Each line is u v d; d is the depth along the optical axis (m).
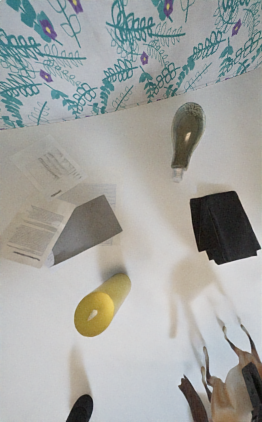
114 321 0.365
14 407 0.342
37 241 0.403
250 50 0.458
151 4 0.323
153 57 0.391
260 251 0.397
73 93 0.415
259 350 0.354
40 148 0.459
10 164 0.448
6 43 0.325
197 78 0.472
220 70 0.475
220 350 0.353
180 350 0.353
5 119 0.445
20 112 0.434
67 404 0.340
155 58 0.394
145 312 0.368
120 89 0.434
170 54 0.397
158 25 0.348
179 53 0.401
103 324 0.253
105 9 0.312
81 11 0.308
